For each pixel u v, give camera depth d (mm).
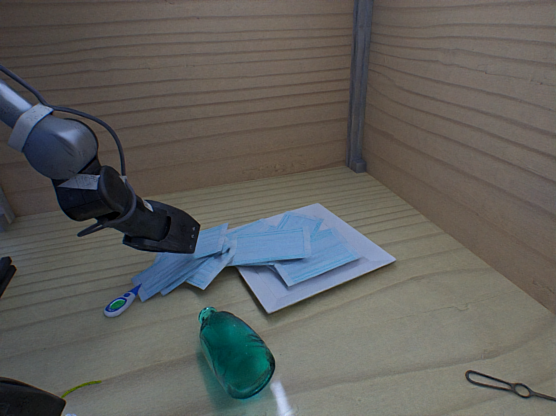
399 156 990
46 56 862
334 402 499
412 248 807
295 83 1065
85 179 470
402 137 960
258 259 726
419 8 810
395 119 977
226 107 1040
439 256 777
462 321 616
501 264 713
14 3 800
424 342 581
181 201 1061
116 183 503
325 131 1167
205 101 1016
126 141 1006
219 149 1094
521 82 603
